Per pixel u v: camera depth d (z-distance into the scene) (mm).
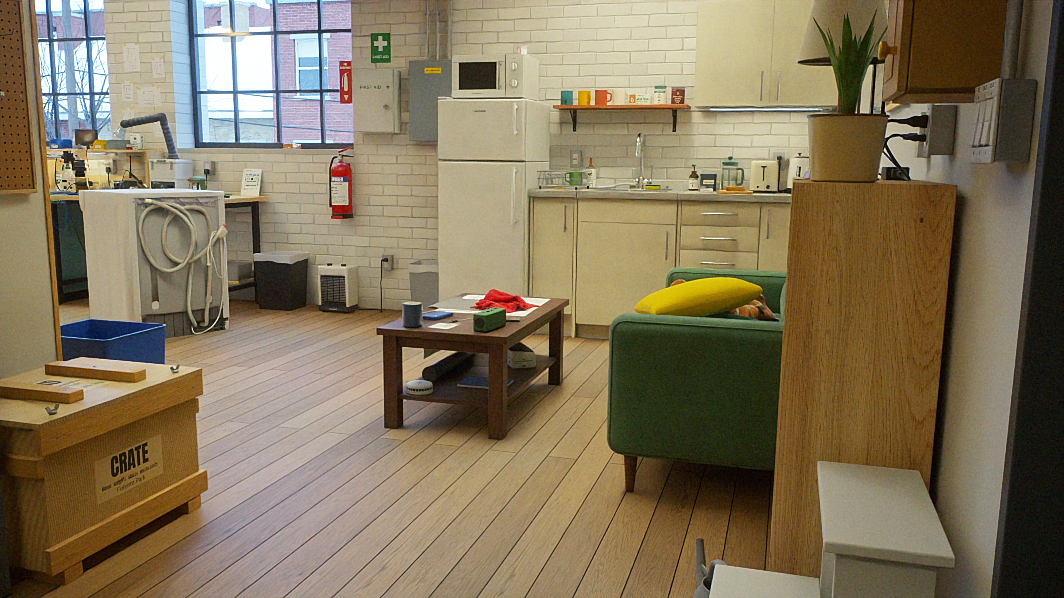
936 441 1830
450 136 5324
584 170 5840
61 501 2230
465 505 2787
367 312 6261
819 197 1737
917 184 1684
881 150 1757
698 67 5206
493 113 5225
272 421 3649
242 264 6426
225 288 5520
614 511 2754
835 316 1764
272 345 5124
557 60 5779
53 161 6927
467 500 2828
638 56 5627
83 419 2261
